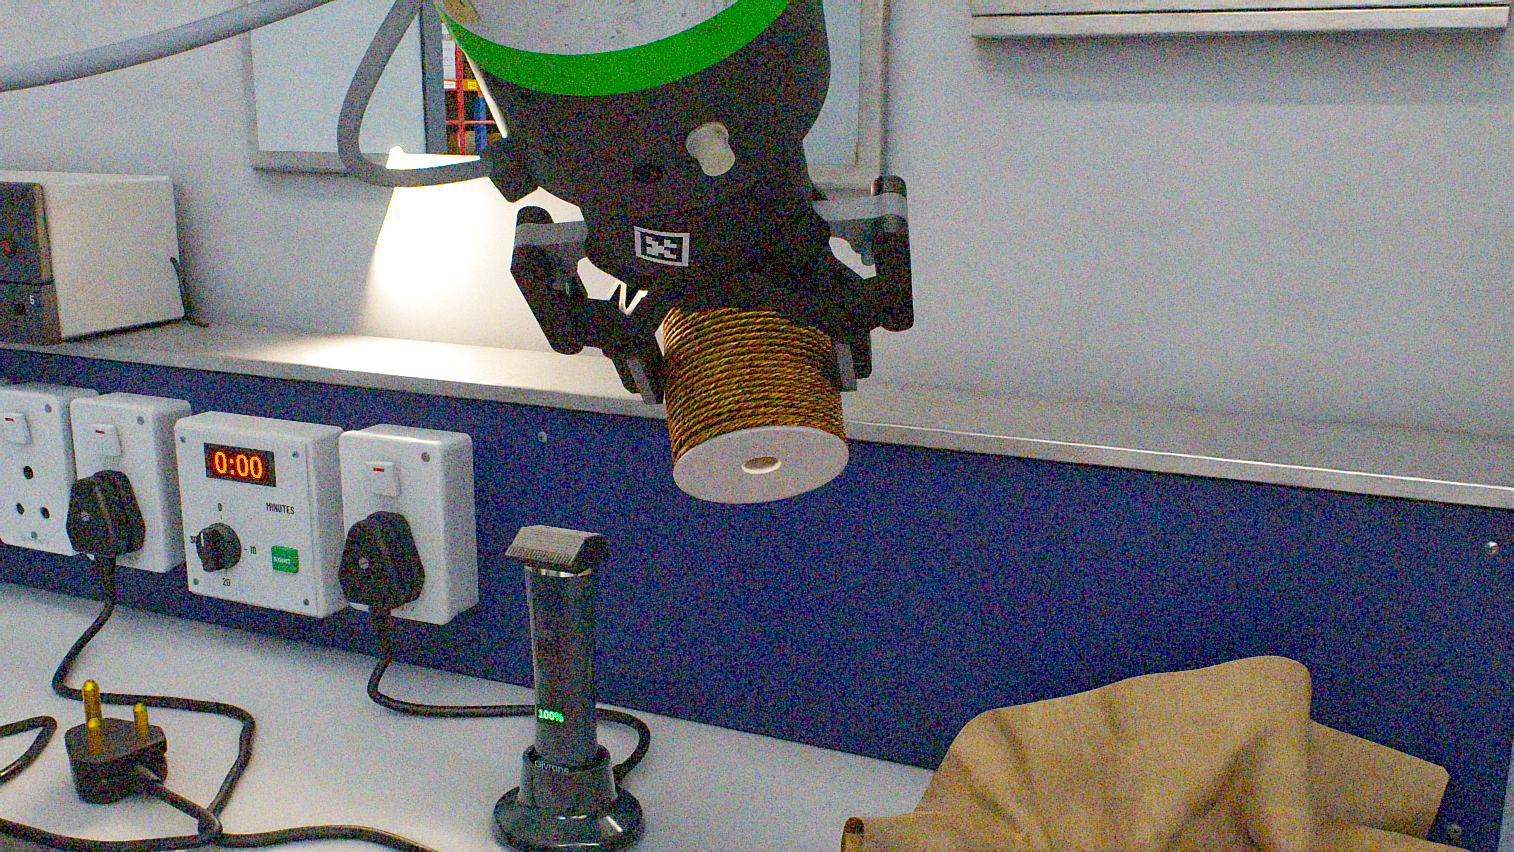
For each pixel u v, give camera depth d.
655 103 0.347
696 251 0.420
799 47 0.365
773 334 0.531
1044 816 0.645
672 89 0.344
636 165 0.366
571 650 0.683
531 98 0.352
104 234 0.990
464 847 0.701
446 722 0.843
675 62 0.335
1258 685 0.642
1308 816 0.615
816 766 0.790
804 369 0.530
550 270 0.479
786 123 0.378
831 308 0.490
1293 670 0.646
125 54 0.289
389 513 0.855
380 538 0.834
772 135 0.376
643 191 0.375
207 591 0.938
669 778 0.775
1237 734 0.630
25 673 0.911
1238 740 0.629
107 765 0.734
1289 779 0.619
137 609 1.028
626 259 0.432
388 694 0.882
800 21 0.361
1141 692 0.669
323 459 0.887
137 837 0.708
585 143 0.361
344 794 0.754
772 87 0.363
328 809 0.738
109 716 0.848
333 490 0.899
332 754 0.800
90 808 0.737
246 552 0.916
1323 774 0.678
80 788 0.740
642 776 0.777
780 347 0.528
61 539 0.990
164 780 0.764
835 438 0.527
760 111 0.366
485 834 0.713
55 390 0.990
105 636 0.975
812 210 0.452
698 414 0.525
